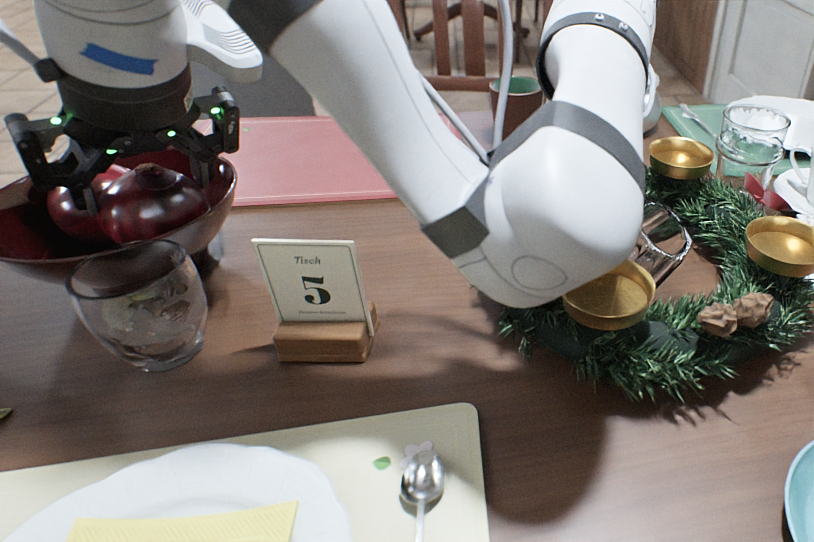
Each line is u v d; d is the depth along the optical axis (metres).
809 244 0.523
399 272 0.573
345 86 0.299
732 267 0.559
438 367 0.475
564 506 0.383
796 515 0.375
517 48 3.308
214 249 0.585
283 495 0.357
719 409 0.458
